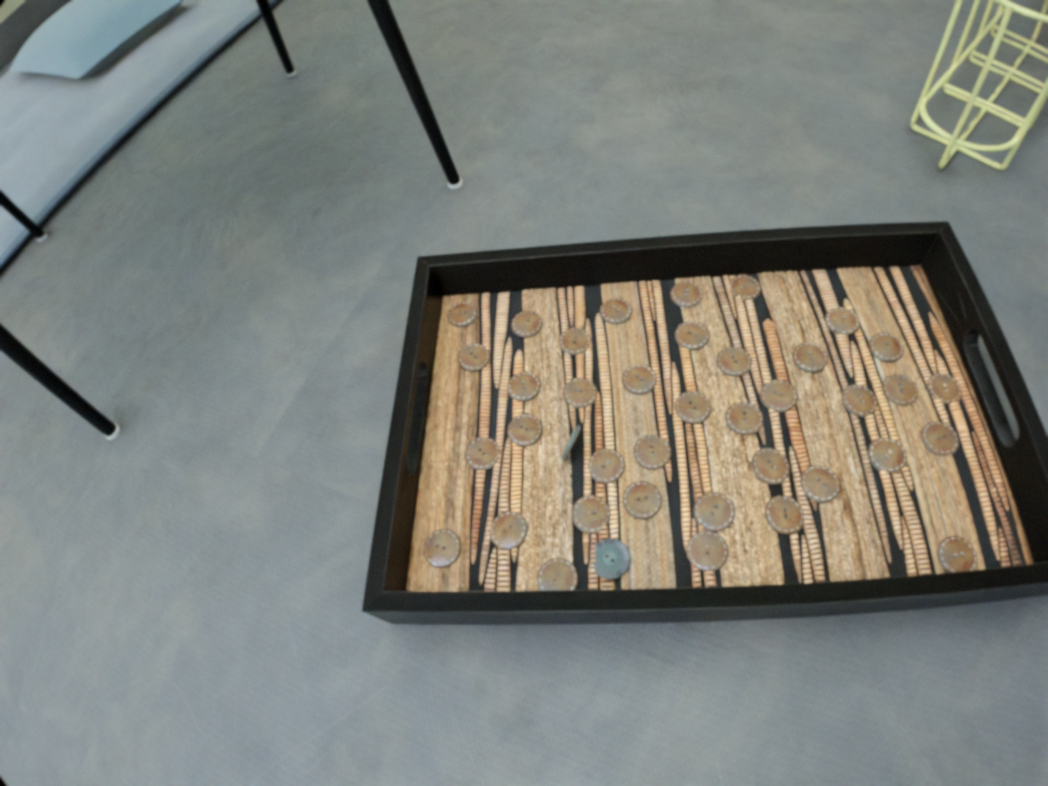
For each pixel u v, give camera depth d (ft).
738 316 1.552
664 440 1.382
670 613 1.106
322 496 1.477
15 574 1.463
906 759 1.018
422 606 1.132
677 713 1.127
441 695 1.200
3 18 3.497
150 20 2.978
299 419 1.609
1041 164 1.773
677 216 1.825
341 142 2.276
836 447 1.328
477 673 1.215
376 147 2.223
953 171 1.794
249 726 1.204
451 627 1.271
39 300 2.065
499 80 2.359
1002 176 1.760
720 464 1.345
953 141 1.683
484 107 2.268
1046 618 1.099
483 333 1.631
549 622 1.218
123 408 1.718
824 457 1.322
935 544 1.185
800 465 1.318
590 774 1.089
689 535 1.269
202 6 3.184
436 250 1.882
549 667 1.204
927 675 1.090
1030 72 2.050
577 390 1.493
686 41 2.355
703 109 2.094
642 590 1.096
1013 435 1.251
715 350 1.506
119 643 1.331
